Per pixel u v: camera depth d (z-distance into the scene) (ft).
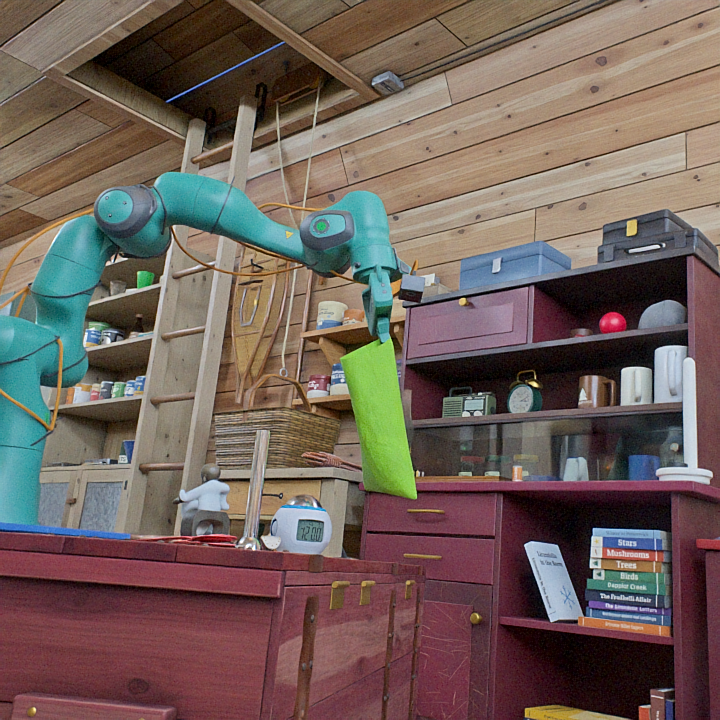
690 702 6.002
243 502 9.233
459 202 10.497
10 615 2.987
